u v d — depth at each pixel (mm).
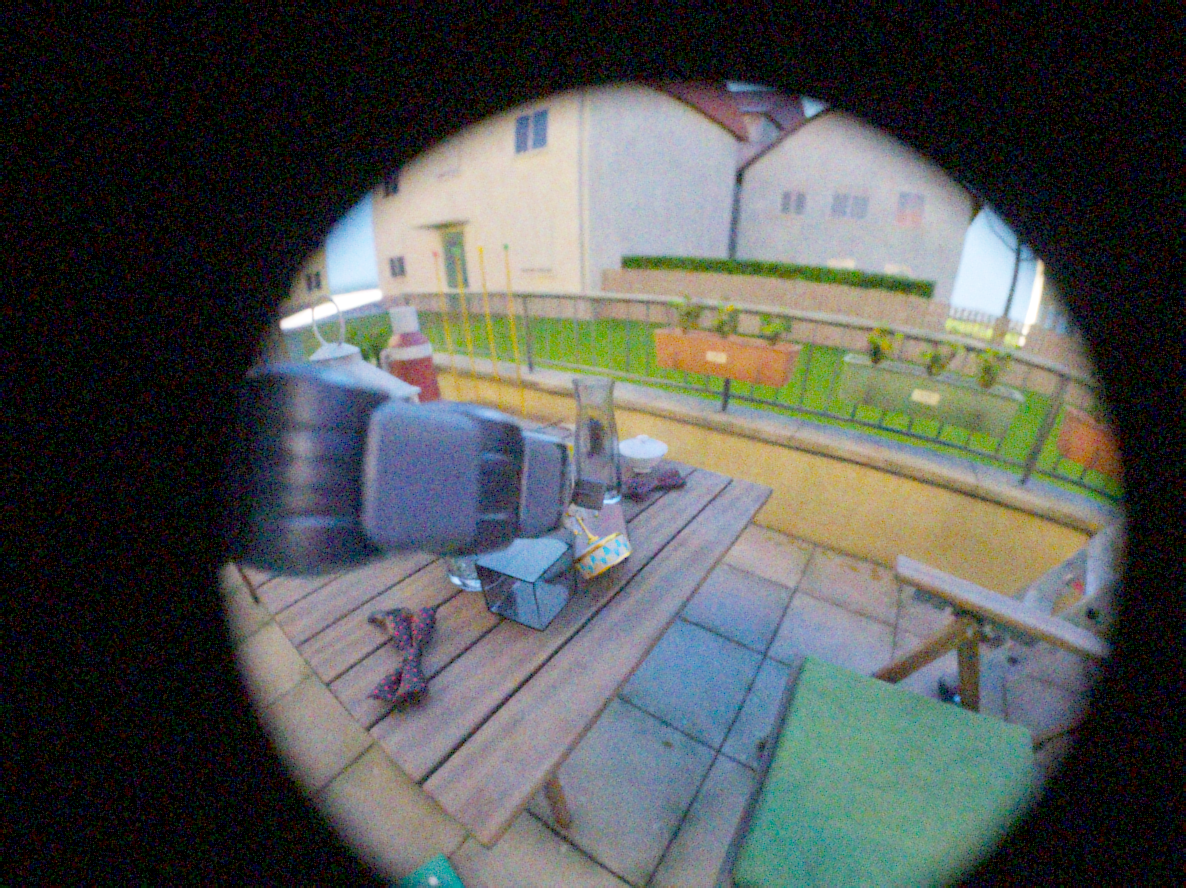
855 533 1769
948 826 486
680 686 1212
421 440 114
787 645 1367
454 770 313
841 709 652
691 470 829
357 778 890
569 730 354
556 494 197
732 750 1050
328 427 90
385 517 107
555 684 394
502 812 290
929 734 611
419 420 112
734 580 1641
